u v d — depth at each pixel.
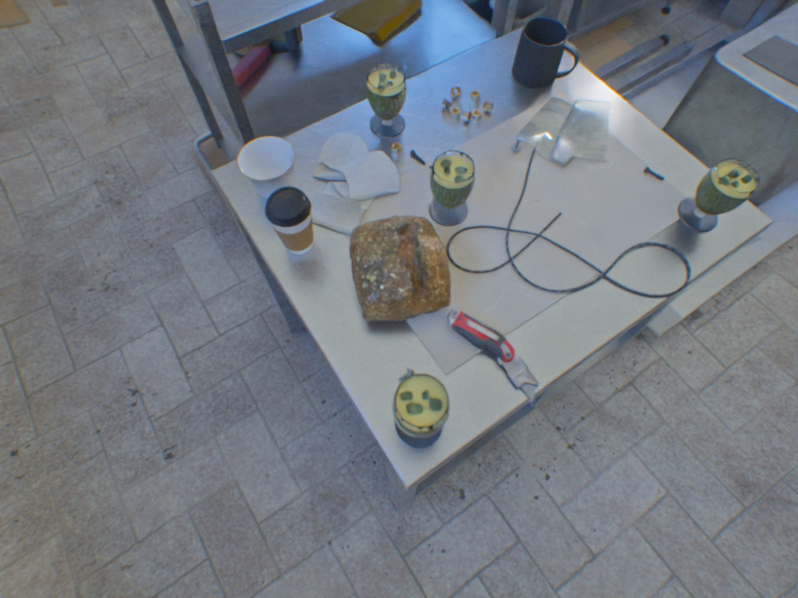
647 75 1.883
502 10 1.332
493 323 0.741
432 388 0.600
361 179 0.851
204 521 1.175
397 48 1.388
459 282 0.773
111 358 1.366
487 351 0.723
